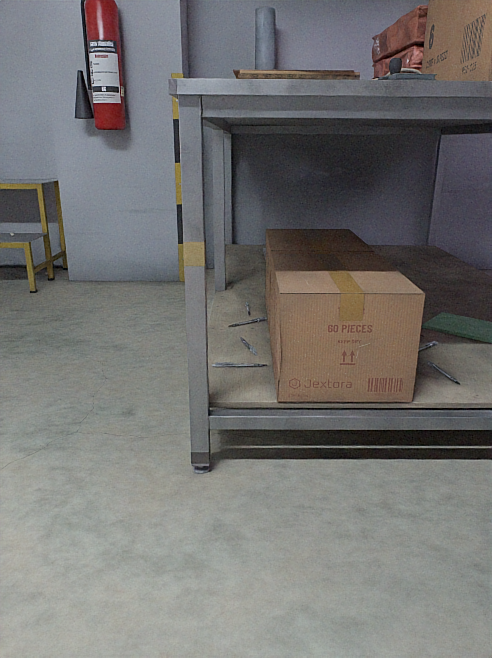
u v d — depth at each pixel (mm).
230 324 1661
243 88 909
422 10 1752
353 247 1555
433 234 2946
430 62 1394
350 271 1266
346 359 1135
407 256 2672
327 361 1137
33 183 2646
